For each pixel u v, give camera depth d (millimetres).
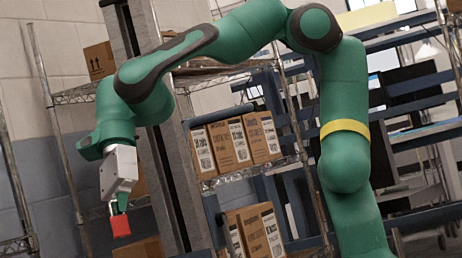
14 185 2484
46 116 3672
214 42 2422
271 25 2467
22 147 3480
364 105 2481
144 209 4181
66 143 3752
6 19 3583
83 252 3669
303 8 2420
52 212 3550
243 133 4201
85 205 3765
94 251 3740
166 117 2477
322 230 4590
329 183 2425
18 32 3636
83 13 4119
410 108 5016
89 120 3951
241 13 2464
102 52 3612
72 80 3907
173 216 2996
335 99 2468
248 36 2453
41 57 3647
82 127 3888
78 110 3893
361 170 2390
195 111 4902
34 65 3682
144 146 2978
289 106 4607
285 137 5223
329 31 2418
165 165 2991
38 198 3492
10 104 3477
